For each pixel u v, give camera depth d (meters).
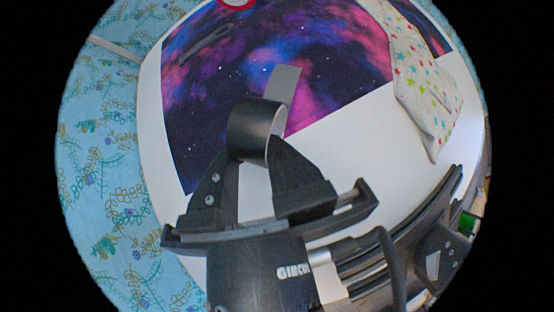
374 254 0.107
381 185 0.133
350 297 0.105
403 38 0.105
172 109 0.206
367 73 0.137
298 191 0.069
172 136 0.202
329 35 0.147
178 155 0.198
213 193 0.089
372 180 0.136
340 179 0.146
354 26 0.137
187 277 0.188
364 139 0.140
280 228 0.062
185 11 0.229
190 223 0.066
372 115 0.138
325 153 0.150
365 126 0.140
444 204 0.072
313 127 0.154
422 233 0.081
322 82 0.151
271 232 0.062
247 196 0.170
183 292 0.149
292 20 0.161
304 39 0.156
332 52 0.147
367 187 0.063
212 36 0.188
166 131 0.208
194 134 0.190
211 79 0.187
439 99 0.096
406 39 0.103
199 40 0.204
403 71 0.116
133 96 0.249
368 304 0.647
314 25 0.152
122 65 0.193
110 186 0.132
